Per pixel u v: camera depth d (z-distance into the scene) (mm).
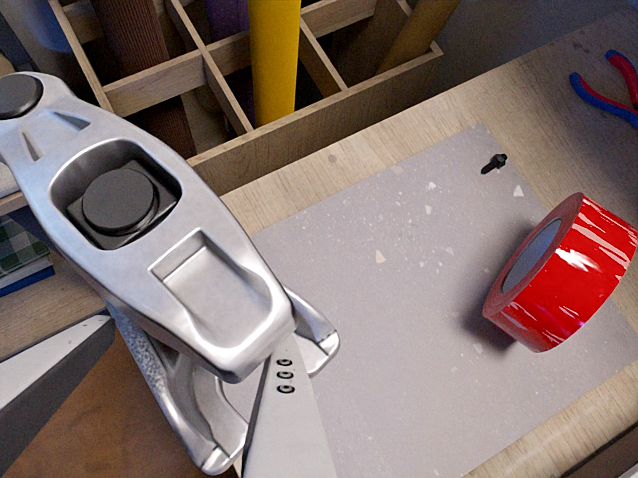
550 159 570
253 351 111
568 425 478
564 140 579
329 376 474
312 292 498
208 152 849
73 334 124
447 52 1035
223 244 115
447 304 505
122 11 820
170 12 1010
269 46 802
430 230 529
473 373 485
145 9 846
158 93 950
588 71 613
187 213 120
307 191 535
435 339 492
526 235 535
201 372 186
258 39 798
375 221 527
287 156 991
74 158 130
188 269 119
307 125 921
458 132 572
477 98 588
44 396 103
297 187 535
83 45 1253
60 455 1242
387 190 540
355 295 500
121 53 915
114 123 136
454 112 580
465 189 547
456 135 568
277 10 731
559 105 594
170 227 118
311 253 511
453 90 589
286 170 541
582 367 494
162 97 965
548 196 554
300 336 191
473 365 487
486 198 545
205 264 120
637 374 499
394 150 558
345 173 545
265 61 838
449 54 1032
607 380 495
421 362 484
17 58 1240
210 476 1252
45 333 1044
